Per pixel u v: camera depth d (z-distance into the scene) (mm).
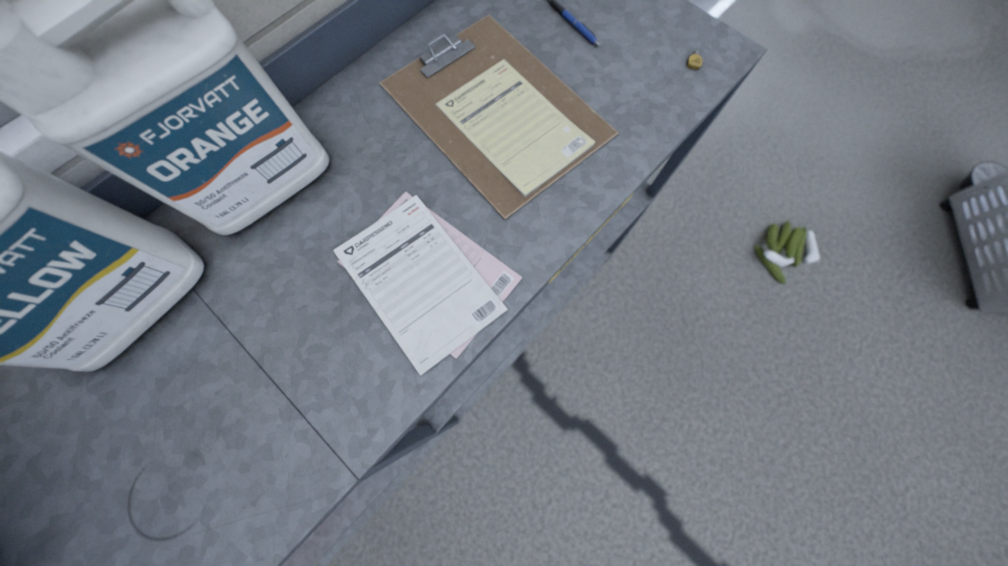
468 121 534
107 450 416
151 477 408
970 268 1403
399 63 569
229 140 386
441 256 478
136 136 328
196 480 407
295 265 477
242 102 368
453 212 498
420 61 567
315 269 476
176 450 416
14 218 292
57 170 404
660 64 568
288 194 489
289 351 447
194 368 441
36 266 320
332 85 558
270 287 469
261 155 423
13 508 400
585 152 521
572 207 500
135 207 479
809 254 1438
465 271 472
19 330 340
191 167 380
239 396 432
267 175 447
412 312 457
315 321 457
